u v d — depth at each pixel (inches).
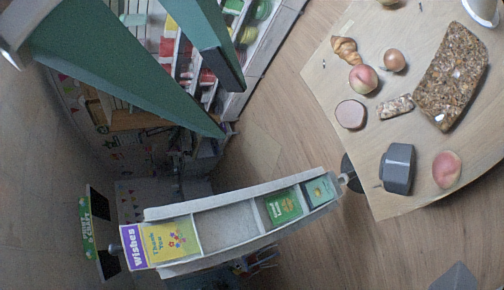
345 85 18.27
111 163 140.35
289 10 54.79
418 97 9.52
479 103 4.72
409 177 10.49
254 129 103.70
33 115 38.59
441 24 6.02
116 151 127.41
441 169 7.83
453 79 6.13
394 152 11.87
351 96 17.83
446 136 8.55
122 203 167.86
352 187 50.68
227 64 3.05
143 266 16.82
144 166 169.74
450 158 7.15
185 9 2.13
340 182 40.61
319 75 21.45
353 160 18.64
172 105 2.14
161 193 192.90
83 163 95.11
